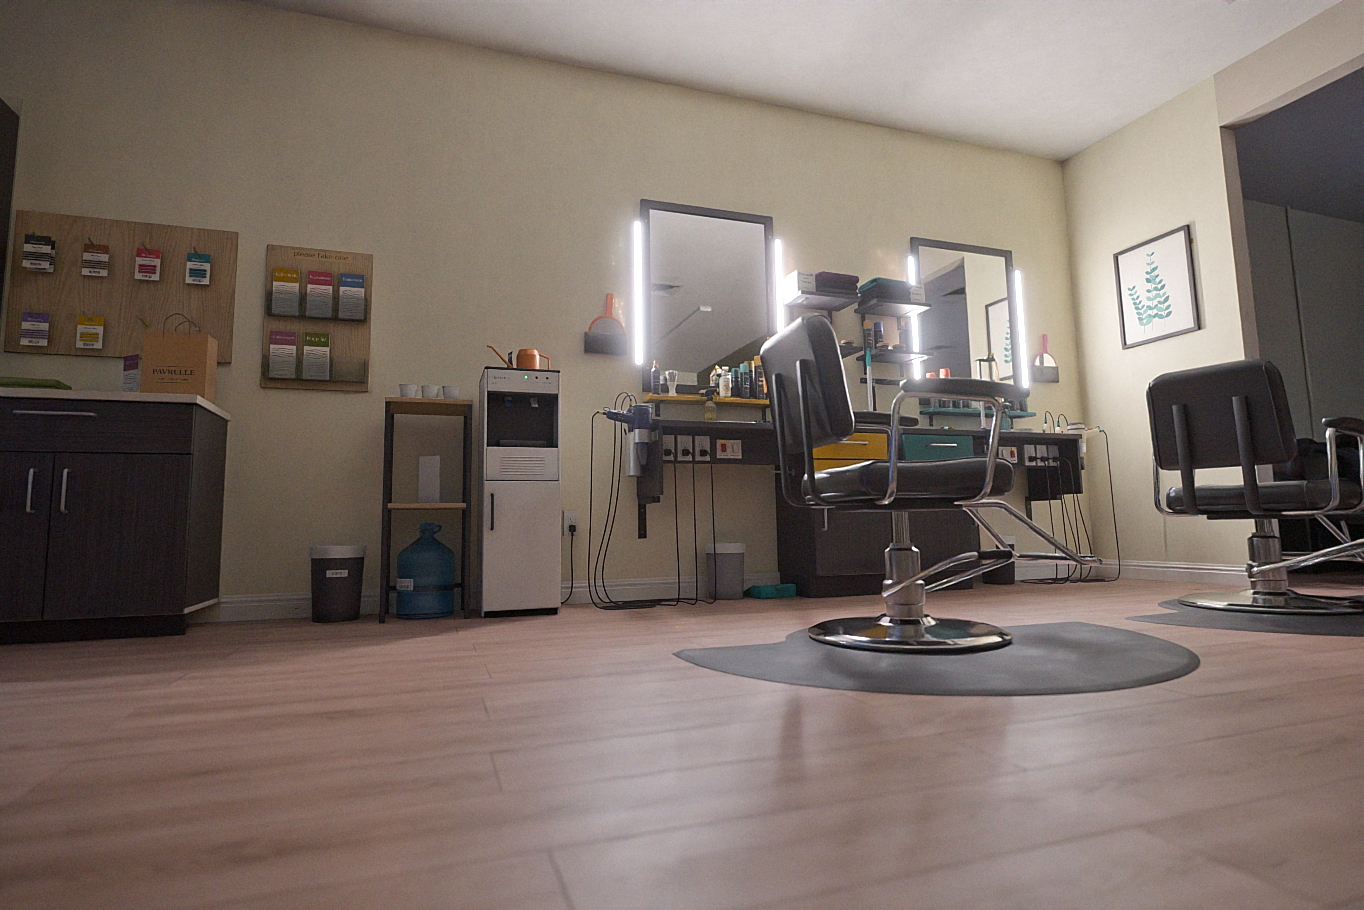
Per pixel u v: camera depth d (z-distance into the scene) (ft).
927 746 3.786
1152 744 3.739
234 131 10.346
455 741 4.020
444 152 11.319
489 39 11.522
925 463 6.658
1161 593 11.117
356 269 10.649
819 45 11.807
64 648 7.507
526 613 9.739
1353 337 18.635
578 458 11.489
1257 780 3.196
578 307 11.766
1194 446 8.925
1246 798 2.995
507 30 11.320
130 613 8.037
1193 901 2.200
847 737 3.972
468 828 2.846
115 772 3.567
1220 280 12.545
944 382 6.470
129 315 9.621
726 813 2.954
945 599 10.857
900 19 11.218
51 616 7.796
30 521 7.827
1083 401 15.156
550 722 4.384
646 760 3.642
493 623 9.006
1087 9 11.046
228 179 10.251
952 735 3.972
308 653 6.997
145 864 2.567
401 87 11.207
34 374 9.242
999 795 3.090
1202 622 7.785
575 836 2.757
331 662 6.500
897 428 6.383
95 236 9.589
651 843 2.686
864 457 11.733
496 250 11.421
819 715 4.437
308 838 2.772
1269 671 5.421
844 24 11.314
